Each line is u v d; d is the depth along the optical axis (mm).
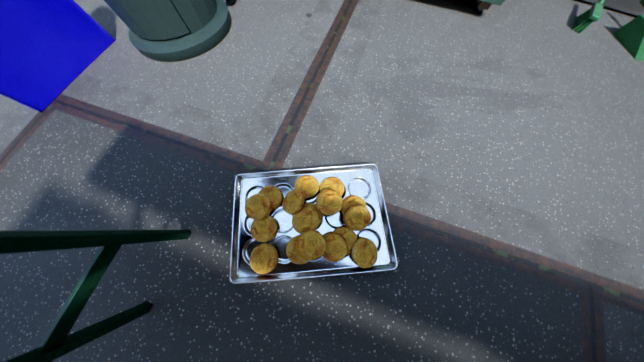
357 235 390
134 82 550
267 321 343
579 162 445
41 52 475
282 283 365
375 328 338
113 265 378
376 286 361
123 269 375
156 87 541
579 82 536
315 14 646
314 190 402
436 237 390
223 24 583
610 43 603
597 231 387
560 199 413
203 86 538
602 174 433
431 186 428
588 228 390
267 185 424
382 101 511
